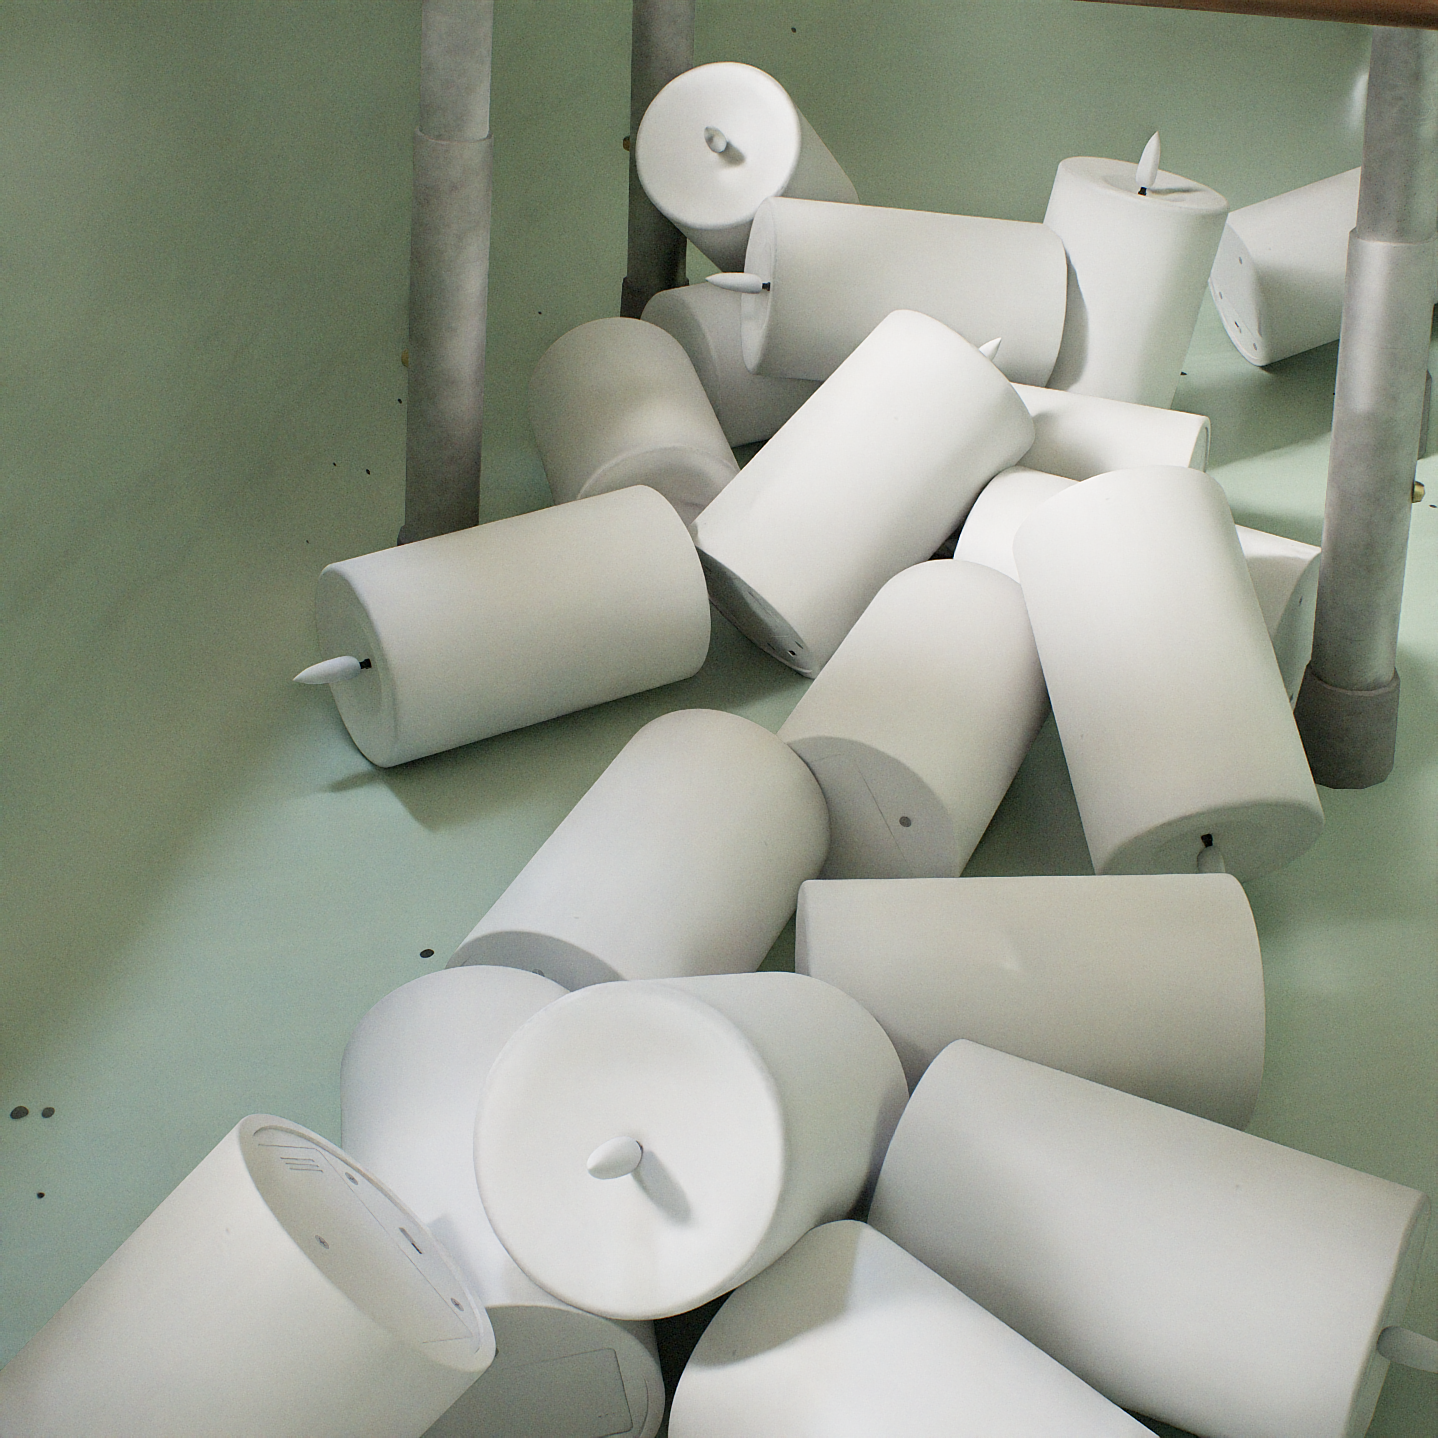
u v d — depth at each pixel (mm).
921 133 1283
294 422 964
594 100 1220
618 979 637
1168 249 962
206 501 897
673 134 1011
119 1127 677
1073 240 972
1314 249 1081
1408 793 823
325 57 984
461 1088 585
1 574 773
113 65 825
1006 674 778
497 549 820
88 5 805
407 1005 619
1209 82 1249
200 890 774
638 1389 547
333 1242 482
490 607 807
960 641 775
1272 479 1030
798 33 1285
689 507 910
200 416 896
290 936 754
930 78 1282
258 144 934
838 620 852
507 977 625
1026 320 965
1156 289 969
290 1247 462
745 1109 508
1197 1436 583
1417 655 903
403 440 1030
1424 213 735
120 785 807
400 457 1021
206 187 896
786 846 710
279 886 777
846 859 748
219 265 908
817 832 730
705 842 684
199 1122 680
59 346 803
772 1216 504
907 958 637
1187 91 1252
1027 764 840
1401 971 738
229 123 910
